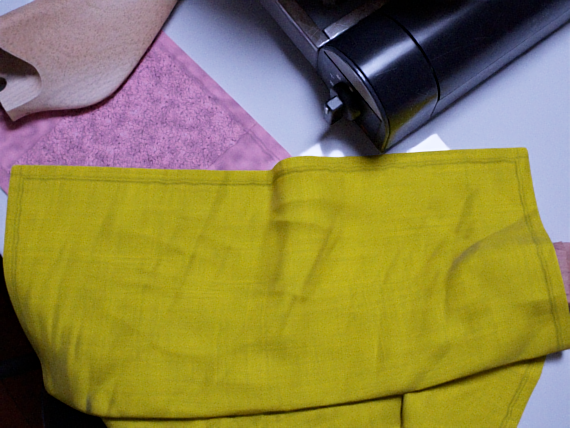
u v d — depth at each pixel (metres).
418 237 0.597
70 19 0.596
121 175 0.606
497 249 0.555
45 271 0.590
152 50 0.633
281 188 0.585
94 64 0.606
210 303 0.576
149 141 0.614
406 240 0.596
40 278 0.589
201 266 0.589
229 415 0.559
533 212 0.593
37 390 1.258
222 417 0.564
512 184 0.606
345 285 0.583
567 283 0.536
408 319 0.567
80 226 0.597
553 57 0.634
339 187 0.596
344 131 0.619
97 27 0.603
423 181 0.608
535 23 0.577
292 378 0.561
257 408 0.556
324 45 0.577
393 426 0.563
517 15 0.564
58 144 0.614
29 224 0.598
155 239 0.594
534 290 0.539
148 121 0.618
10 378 1.263
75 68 0.601
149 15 0.615
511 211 0.597
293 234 0.573
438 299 0.562
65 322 0.579
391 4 0.569
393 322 0.569
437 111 0.606
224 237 0.594
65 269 0.589
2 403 1.253
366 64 0.542
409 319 0.566
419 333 0.561
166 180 0.605
